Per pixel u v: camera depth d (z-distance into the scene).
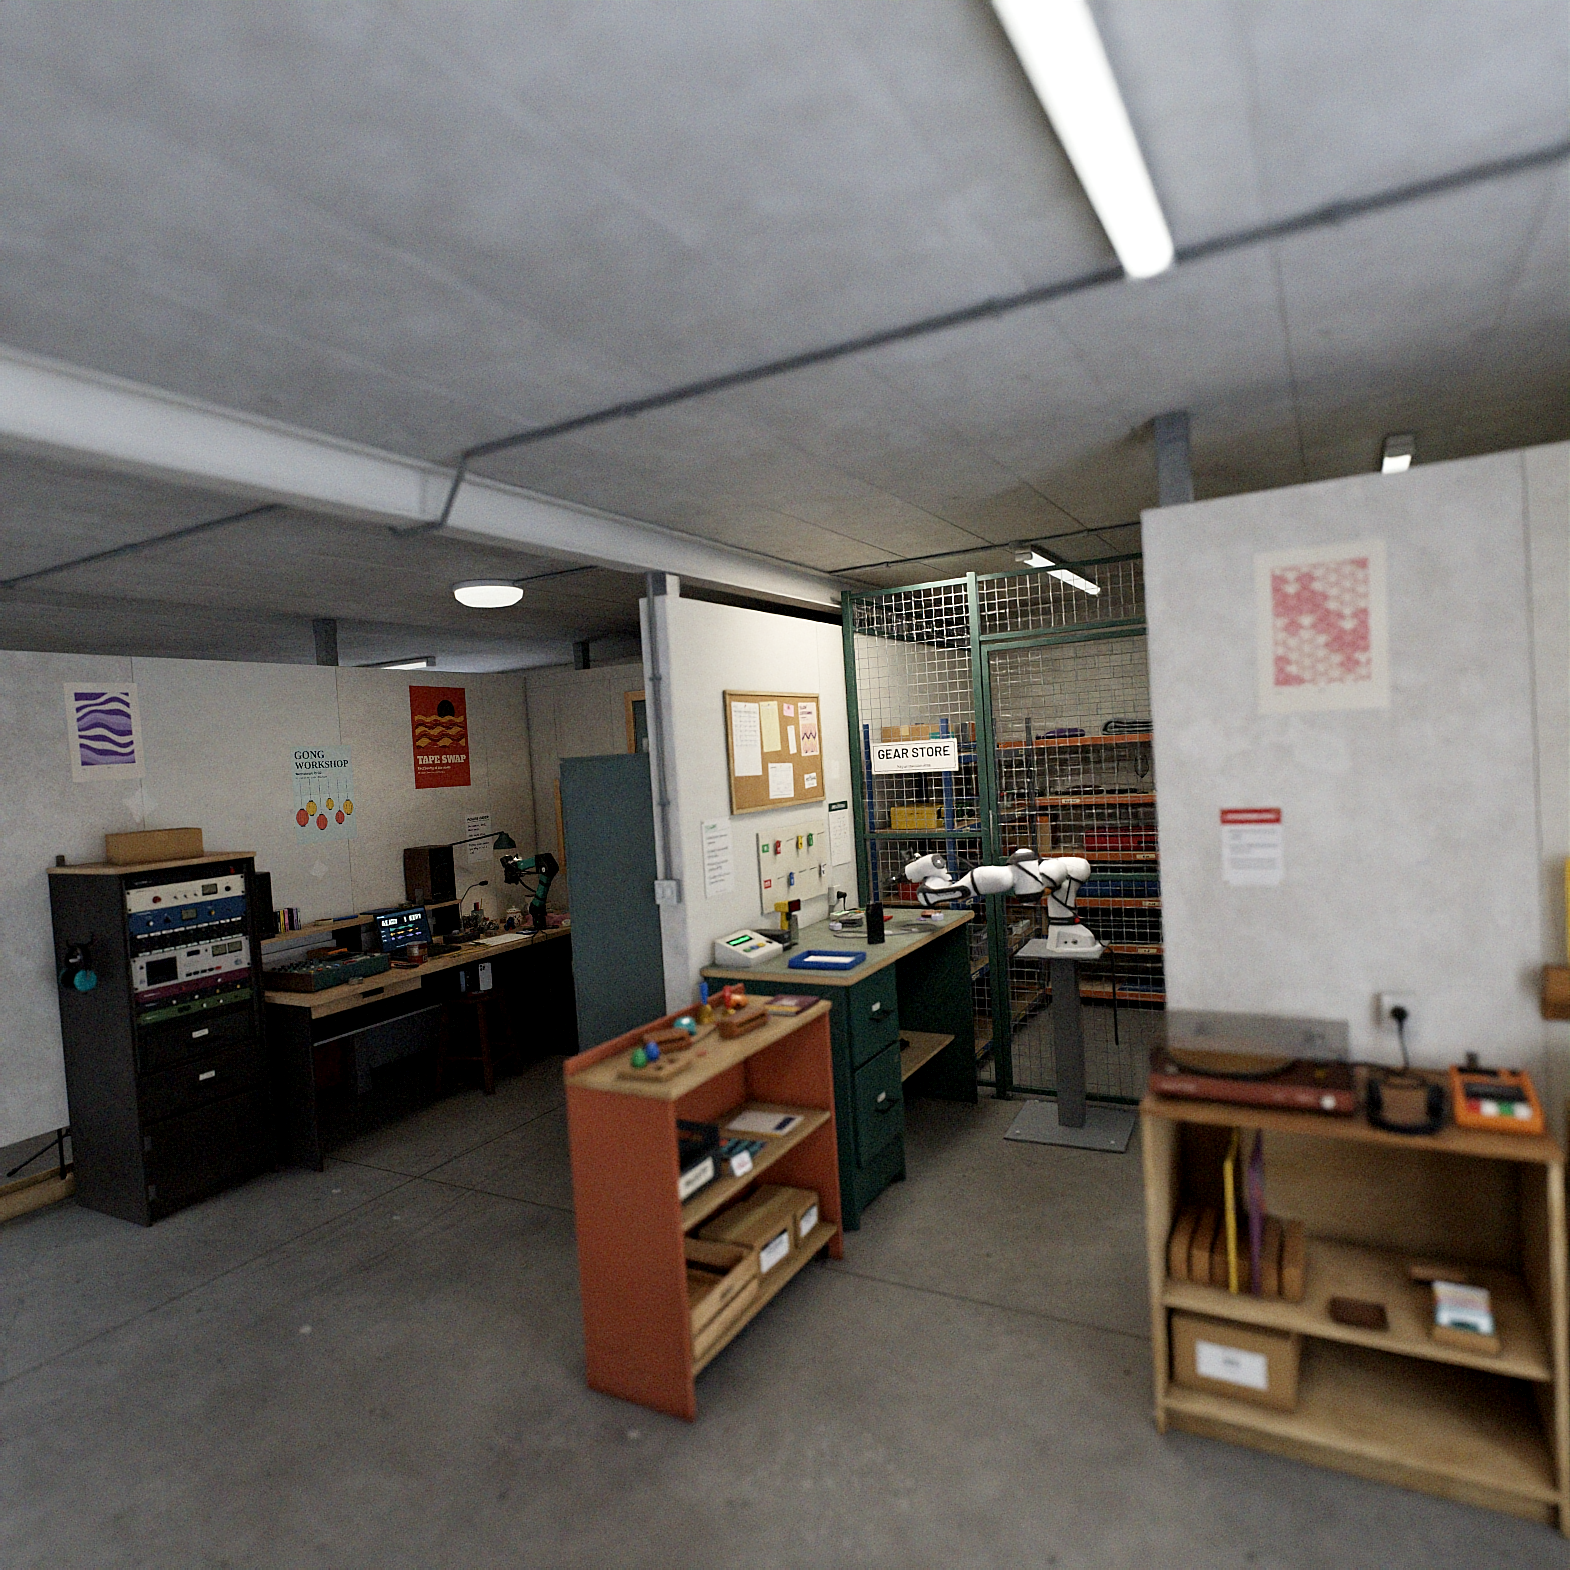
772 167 1.456
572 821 3.953
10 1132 3.952
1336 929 2.590
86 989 3.873
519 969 5.989
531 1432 2.555
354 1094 5.374
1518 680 2.373
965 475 3.234
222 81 1.201
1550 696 2.345
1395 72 1.324
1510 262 1.914
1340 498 2.530
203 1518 2.320
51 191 1.397
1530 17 1.232
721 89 1.277
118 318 1.789
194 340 1.897
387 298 1.780
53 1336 3.143
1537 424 3.044
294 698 5.111
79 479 2.693
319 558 3.845
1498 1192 2.437
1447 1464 2.128
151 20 1.098
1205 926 2.744
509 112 1.294
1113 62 1.271
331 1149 4.596
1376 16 1.215
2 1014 3.946
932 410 2.575
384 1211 3.907
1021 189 1.556
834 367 2.240
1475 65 1.319
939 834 4.783
